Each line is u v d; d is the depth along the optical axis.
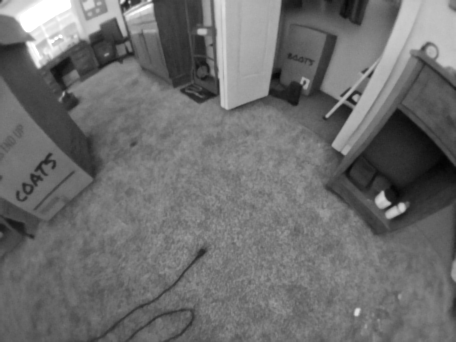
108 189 0.802
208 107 1.177
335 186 0.713
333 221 0.699
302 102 1.231
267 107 1.173
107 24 1.446
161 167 0.883
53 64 1.357
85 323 0.393
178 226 0.704
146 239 0.664
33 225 0.625
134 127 1.086
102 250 0.617
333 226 0.683
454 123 0.146
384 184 0.652
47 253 0.547
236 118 1.097
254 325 0.474
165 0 0.713
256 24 0.686
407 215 0.447
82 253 0.593
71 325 0.360
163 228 0.698
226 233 0.688
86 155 0.887
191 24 0.998
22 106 0.290
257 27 0.705
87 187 0.809
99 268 0.565
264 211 0.741
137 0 1.037
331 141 0.985
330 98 1.308
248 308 0.515
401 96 0.272
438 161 0.366
